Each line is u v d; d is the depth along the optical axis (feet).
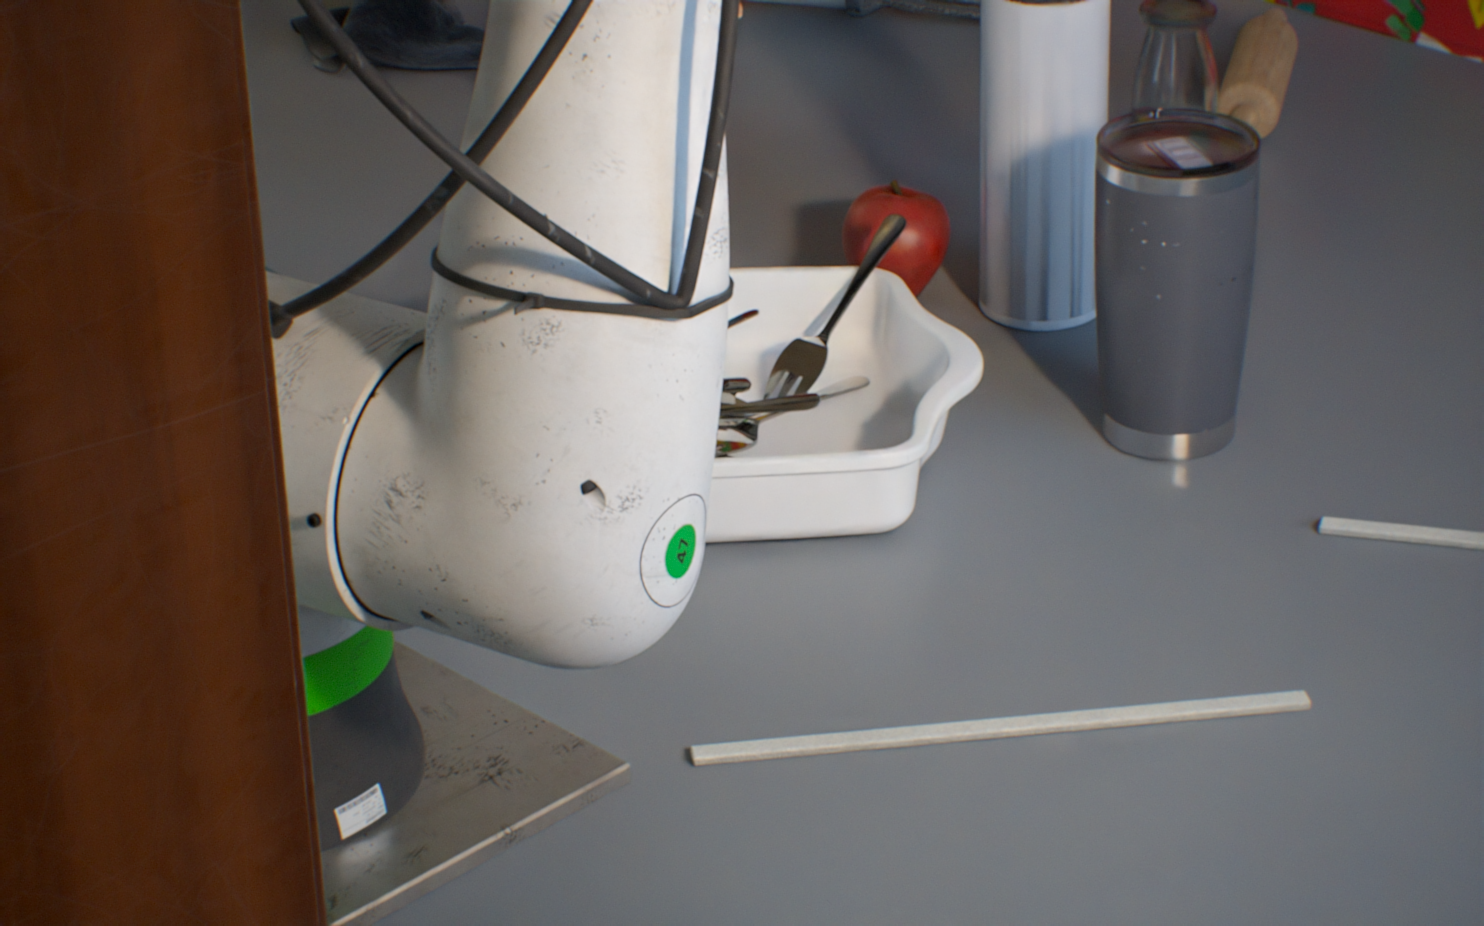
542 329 4.610
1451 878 5.183
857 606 5.936
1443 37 8.130
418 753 5.407
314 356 4.881
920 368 6.485
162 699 3.656
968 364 6.316
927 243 6.908
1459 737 5.525
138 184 3.422
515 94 4.413
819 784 5.452
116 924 3.710
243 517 3.656
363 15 8.242
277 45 8.361
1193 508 6.213
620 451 4.663
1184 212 6.115
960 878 5.216
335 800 5.246
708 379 4.739
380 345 4.871
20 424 3.411
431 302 4.754
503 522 4.686
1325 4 8.341
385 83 4.334
